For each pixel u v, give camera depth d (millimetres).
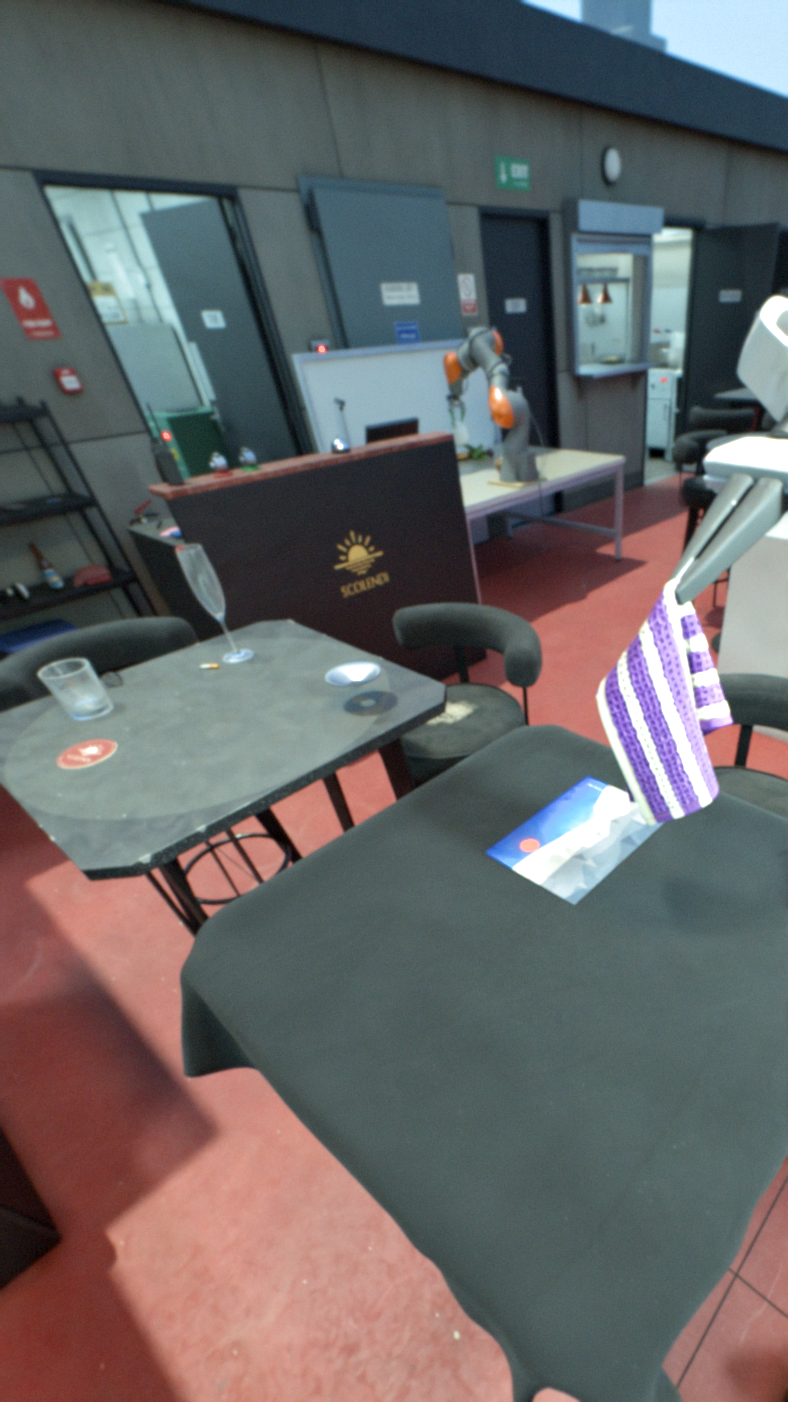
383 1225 1424
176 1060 1752
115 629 1571
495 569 4840
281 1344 1266
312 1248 1393
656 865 816
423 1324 1284
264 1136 1584
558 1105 577
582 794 935
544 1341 441
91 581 3212
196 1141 1580
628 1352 437
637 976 685
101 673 3640
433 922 748
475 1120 570
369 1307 1309
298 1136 1582
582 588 4474
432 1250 494
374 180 3642
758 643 2692
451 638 1633
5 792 2760
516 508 5642
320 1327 1285
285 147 3269
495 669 3538
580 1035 632
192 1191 1490
